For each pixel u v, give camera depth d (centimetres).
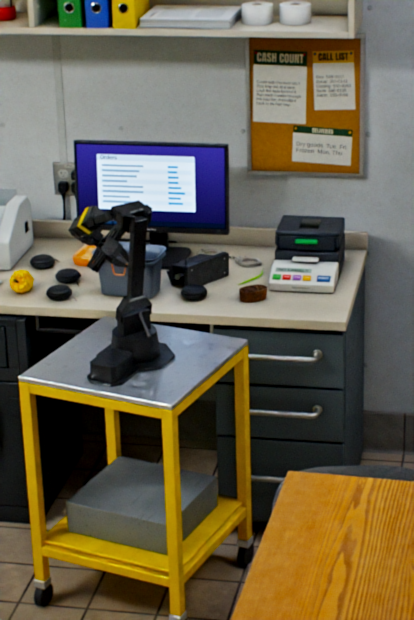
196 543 431.3
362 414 515.8
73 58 497.3
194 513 436.2
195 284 463.8
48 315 460.5
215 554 467.1
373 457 523.0
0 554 470.7
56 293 462.2
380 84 480.5
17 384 469.0
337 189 496.1
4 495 485.0
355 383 485.8
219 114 494.6
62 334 500.5
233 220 507.2
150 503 433.0
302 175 495.0
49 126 507.7
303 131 489.8
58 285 466.5
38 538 433.9
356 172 491.5
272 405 459.6
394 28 473.1
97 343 435.8
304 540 284.4
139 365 418.5
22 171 515.7
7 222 490.2
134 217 403.6
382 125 485.3
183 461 524.2
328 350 449.3
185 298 461.2
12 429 475.3
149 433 542.1
